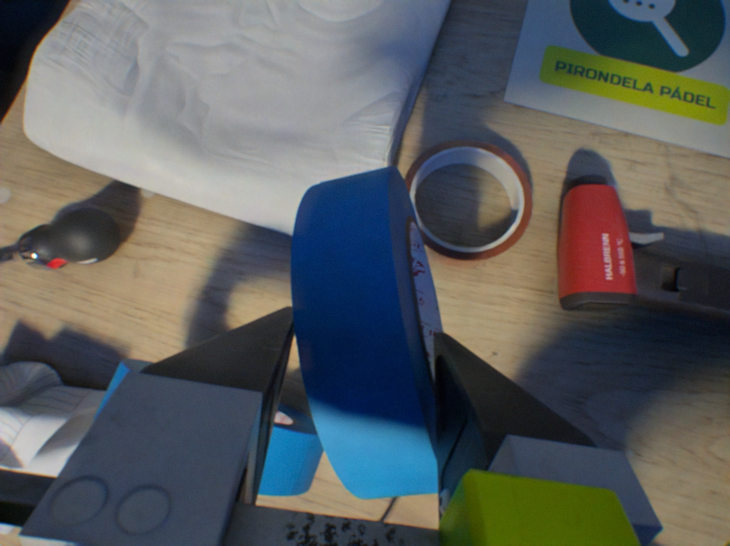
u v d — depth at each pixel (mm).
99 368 321
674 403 307
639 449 300
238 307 330
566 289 302
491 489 58
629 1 389
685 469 296
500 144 358
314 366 122
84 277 338
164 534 55
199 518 57
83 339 327
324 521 64
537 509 57
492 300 327
